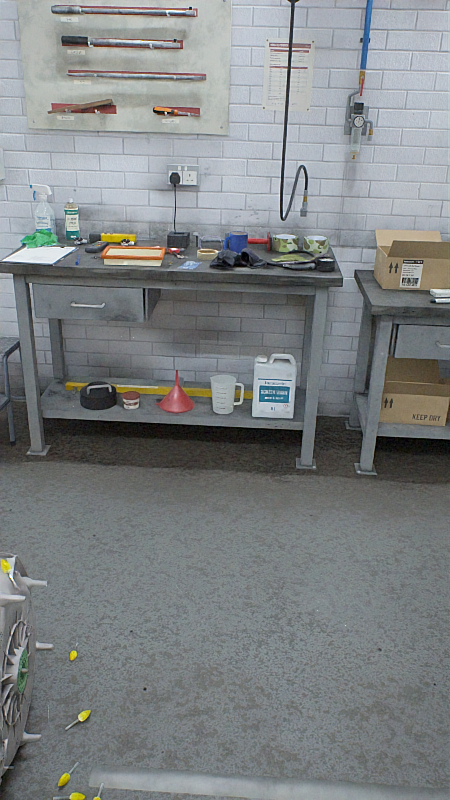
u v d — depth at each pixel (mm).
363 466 3037
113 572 2382
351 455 3184
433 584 2369
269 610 2230
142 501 2789
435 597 2309
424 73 2848
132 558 2454
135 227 3190
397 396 3005
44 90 2942
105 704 1877
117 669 1990
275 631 2145
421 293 2838
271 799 1640
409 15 2762
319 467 3076
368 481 2978
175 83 2901
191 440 3275
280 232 3163
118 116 2970
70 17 2816
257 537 2588
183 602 2254
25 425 3371
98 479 2933
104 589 2301
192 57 2855
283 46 2833
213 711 1866
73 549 2492
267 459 3129
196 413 3096
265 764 1724
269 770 1710
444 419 3031
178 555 2477
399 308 2671
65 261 2766
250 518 2700
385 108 2914
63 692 1910
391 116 2926
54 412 3092
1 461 3049
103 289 2778
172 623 2165
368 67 2850
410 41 2801
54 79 2921
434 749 1777
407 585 2361
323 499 2838
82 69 2898
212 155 3034
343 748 1772
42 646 1850
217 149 3022
